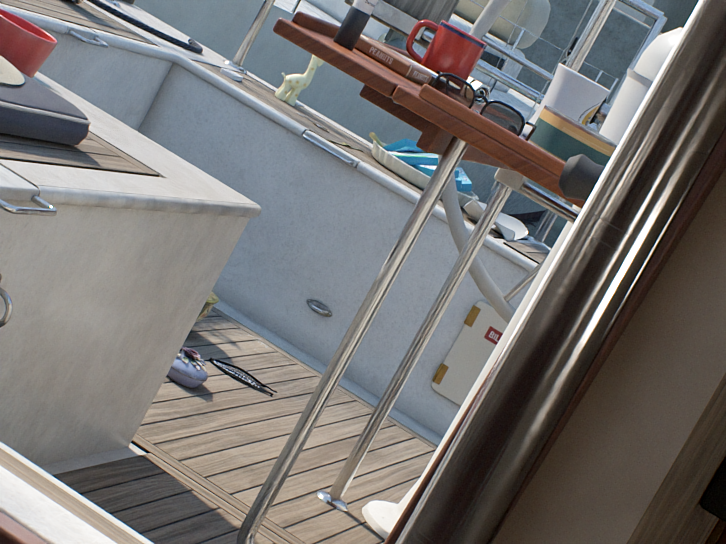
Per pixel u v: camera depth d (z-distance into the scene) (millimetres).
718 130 738
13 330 2540
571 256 746
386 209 4459
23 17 3835
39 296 2556
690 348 982
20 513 1123
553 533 1002
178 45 4768
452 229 3703
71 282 2624
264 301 4543
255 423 3696
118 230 2673
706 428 1060
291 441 2771
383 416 3434
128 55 4368
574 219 3336
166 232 2833
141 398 3111
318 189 4505
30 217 2408
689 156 736
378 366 4466
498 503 758
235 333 4315
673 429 984
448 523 758
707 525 1644
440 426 4426
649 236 741
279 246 4532
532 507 1005
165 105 4610
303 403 4038
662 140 734
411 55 3174
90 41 4047
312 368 4386
